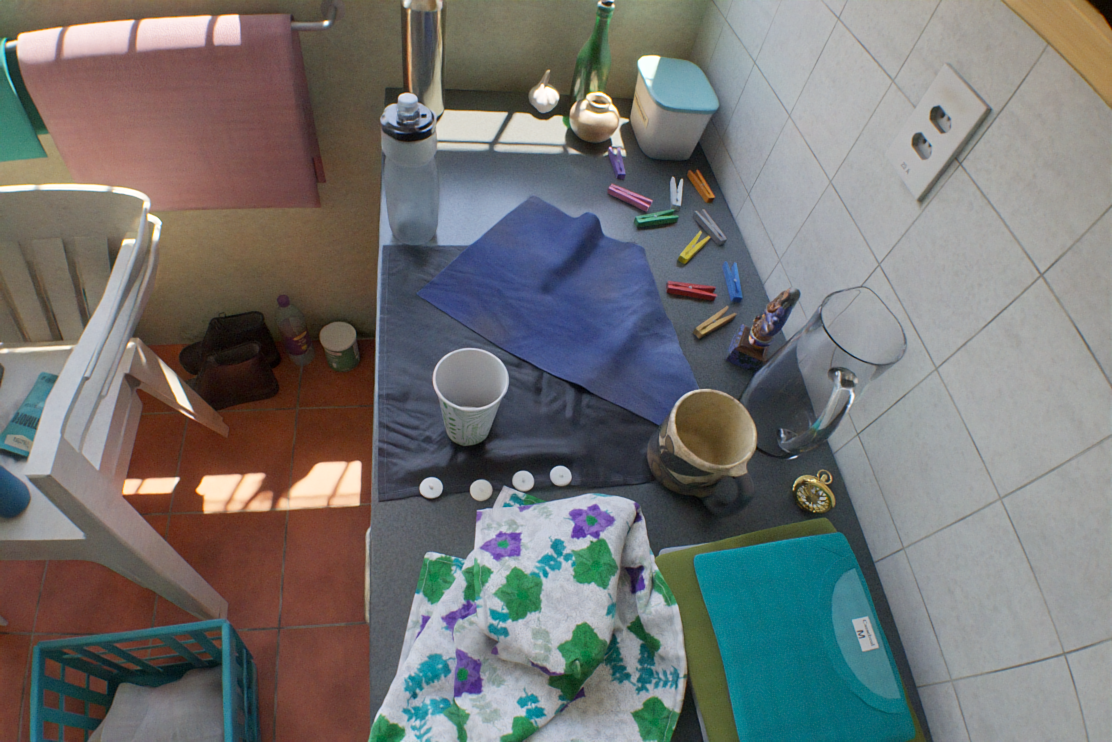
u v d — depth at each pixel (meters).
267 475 1.516
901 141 0.606
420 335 0.772
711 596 0.568
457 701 0.529
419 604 0.590
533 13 1.018
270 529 1.443
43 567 1.306
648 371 0.783
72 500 0.812
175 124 0.997
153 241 0.992
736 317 0.864
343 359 1.658
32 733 0.886
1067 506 0.445
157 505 1.433
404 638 0.575
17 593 1.263
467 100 1.072
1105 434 0.411
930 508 0.602
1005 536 0.508
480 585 0.571
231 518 1.444
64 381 0.835
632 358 0.789
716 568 0.583
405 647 0.567
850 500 0.723
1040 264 0.464
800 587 0.581
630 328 0.803
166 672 1.230
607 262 0.884
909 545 0.632
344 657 1.311
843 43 0.691
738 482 0.608
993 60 0.484
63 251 1.001
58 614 1.257
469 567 0.602
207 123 1.008
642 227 0.943
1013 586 0.497
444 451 0.687
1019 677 0.483
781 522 0.695
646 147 1.035
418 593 0.596
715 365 0.810
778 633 0.553
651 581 0.598
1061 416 0.451
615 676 0.574
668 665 0.574
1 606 1.240
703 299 0.874
